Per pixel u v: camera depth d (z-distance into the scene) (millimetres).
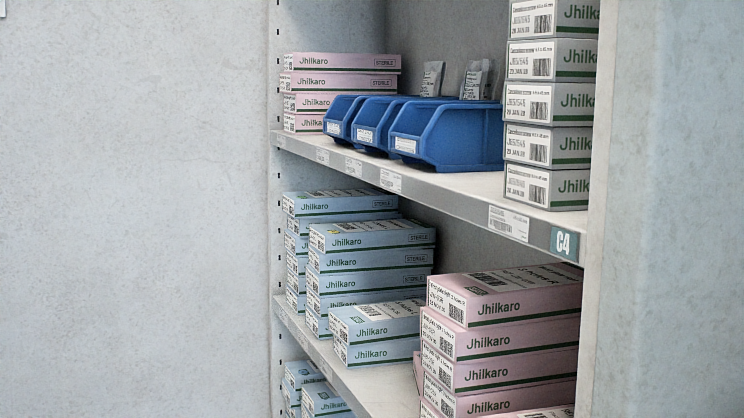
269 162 1487
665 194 471
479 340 785
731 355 515
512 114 649
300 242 1382
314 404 1333
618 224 495
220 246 1583
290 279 1449
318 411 1338
